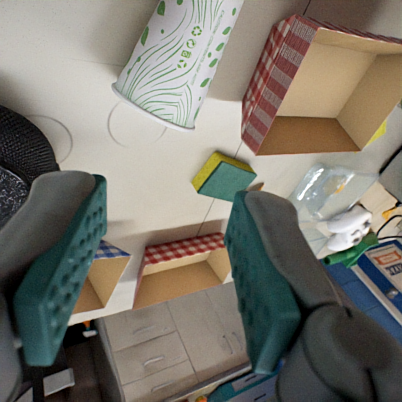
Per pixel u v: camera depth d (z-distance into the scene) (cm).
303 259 5.4
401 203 66.4
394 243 279.9
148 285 55.6
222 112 37.4
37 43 24.5
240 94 36.6
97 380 253.9
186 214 48.7
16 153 23.9
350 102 41.1
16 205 25.6
